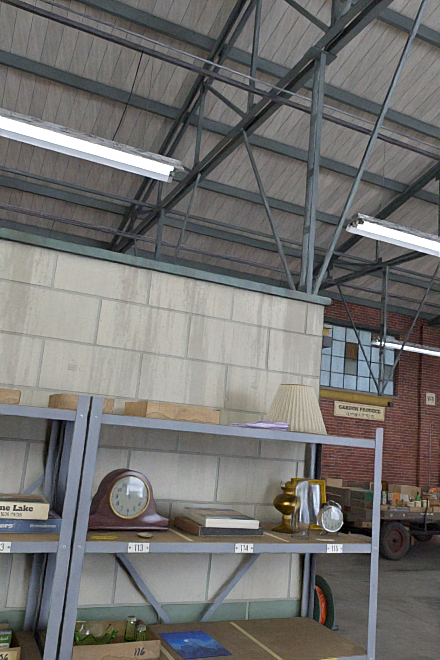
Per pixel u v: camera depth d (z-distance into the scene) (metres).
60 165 9.646
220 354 2.622
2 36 7.417
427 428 14.759
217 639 2.193
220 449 2.561
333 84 8.277
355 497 9.180
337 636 2.353
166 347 2.517
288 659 2.055
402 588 7.418
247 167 9.830
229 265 12.728
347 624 5.694
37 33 7.393
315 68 5.018
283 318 2.790
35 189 10.029
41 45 7.554
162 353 2.505
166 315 2.535
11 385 2.229
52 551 1.757
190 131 9.030
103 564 2.284
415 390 14.881
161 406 2.069
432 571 8.683
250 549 2.029
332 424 13.663
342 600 6.573
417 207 11.001
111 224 11.207
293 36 7.544
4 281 2.269
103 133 9.012
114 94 8.191
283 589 2.600
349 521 10.456
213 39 7.534
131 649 1.920
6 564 2.138
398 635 5.494
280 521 2.639
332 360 14.102
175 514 2.435
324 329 4.662
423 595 7.148
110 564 2.296
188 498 2.467
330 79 8.194
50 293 2.336
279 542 2.091
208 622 2.383
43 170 9.746
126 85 8.183
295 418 2.316
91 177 9.942
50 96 8.322
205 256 12.367
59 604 1.742
